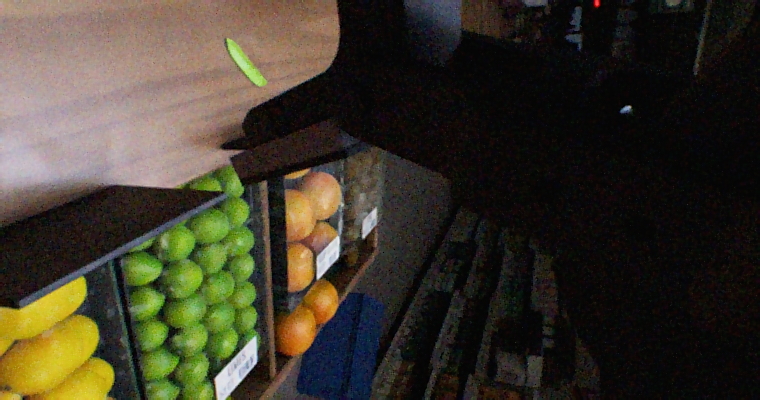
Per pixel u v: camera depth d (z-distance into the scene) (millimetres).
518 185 50
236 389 895
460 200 56
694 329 51
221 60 488
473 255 5837
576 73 62
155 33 405
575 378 4334
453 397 3629
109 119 369
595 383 4260
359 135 69
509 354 4309
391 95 63
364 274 3684
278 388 2553
